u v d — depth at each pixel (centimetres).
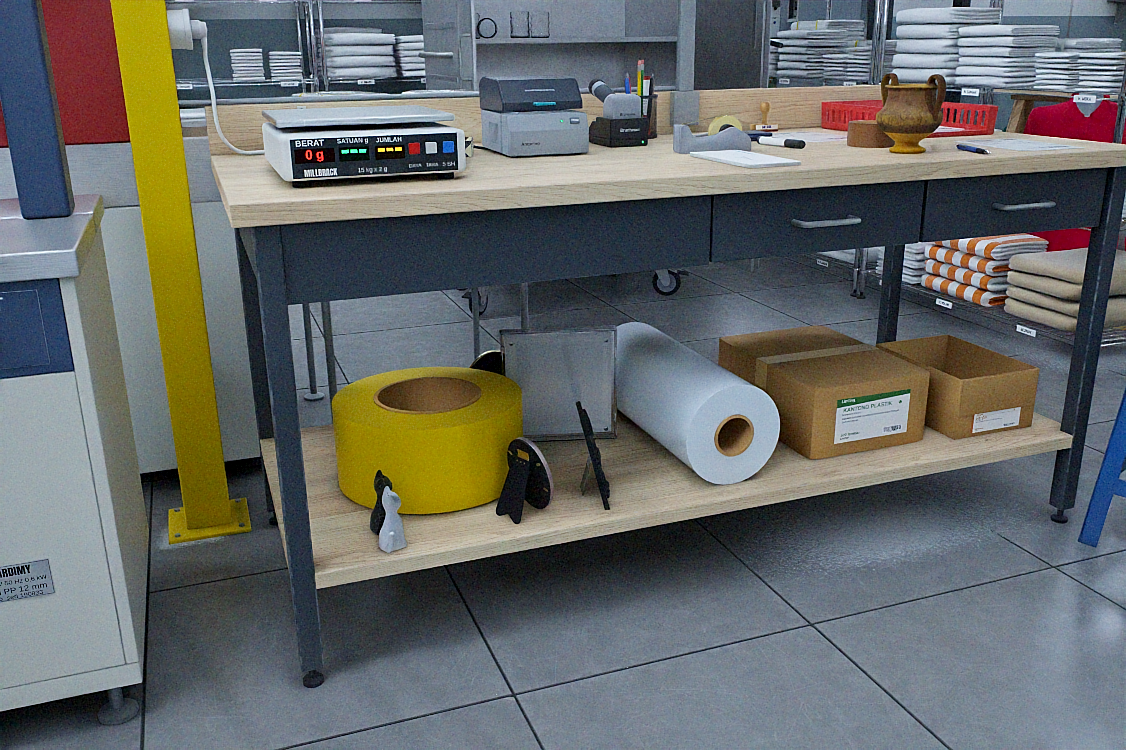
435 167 166.7
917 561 216.2
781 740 161.6
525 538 182.4
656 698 172.3
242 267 215.8
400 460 187.0
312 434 230.6
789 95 254.3
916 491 248.9
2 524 149.6
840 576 210.5
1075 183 204.4
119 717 167.4
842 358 227.7
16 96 159.6
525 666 181.5
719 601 201.7
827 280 466.8
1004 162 192.7
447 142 165.8
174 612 200.2
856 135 210.6
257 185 165.0
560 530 184.5
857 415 213.7
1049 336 375.4
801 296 438.5
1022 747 159.2
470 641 189.3
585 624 194.4
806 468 209.2
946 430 224.9
